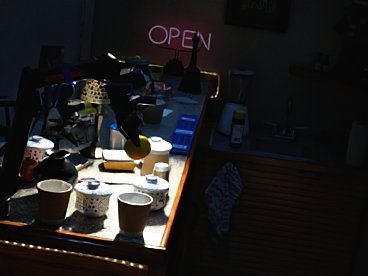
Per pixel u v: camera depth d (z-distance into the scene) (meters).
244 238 4.239
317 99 4.525
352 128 4.054
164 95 3.724
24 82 2.200
